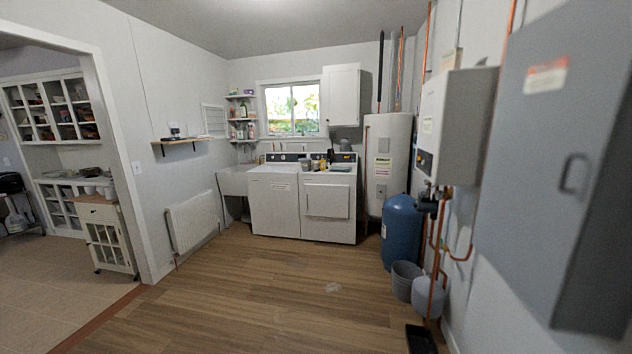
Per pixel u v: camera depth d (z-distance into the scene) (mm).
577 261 455
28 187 2840
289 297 1752
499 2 922
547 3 683
